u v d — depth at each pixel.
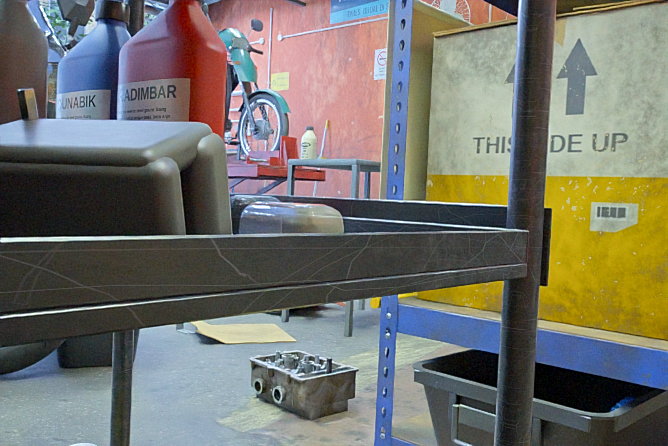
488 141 1.152
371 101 6.599
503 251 0.413
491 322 1.076
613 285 1.008
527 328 0.446
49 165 0.250
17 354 1.600
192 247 0.236
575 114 1.048
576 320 1.045
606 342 0.952
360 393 1.668
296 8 7.323
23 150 0.253
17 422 1.356
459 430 1.094
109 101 0.646
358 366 1.943
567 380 1.416
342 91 6.861
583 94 1.040
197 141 0.278
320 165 2.458
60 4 1.760
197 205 0.284
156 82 0.573
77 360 1.775
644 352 0.917
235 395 1.605
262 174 4.422
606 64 1.017
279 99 4.685
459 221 0.505
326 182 7.014
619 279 1.002
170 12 0.579
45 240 0.197
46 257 0.197
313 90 7.145
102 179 0.245
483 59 1.161
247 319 2.578
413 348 2.214
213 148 0.284
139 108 0.588
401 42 1.222
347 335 2.337
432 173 1.234
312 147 2.519
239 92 7.876
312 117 7.155
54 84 1.738
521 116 0.444
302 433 1.368
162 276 0.228
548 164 1.076
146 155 0.243
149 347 2.049
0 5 0.586
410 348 2.210
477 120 1.168
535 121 0.440
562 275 1.062
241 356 1.990
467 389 1.048
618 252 1.004
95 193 0.248
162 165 0.243
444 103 1.216
